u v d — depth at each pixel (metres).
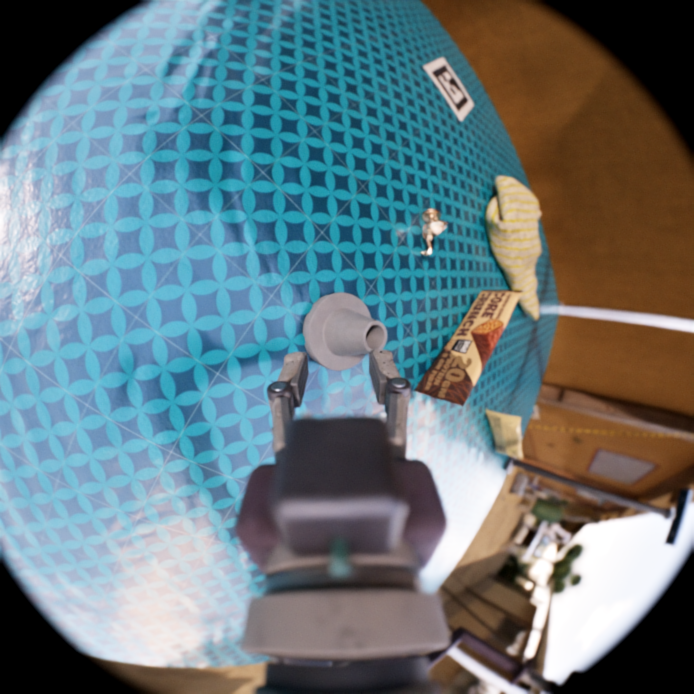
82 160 0.086
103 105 0.081
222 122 0.131
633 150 0.286
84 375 0.111
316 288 0.195
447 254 0.284
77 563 0.098
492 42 0.292
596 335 0.856
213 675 0.949
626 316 0.513
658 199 0.316
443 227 0.236
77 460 0.108
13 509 0.072
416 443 0.298
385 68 0.196
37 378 0.091
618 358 0.844
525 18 0.197
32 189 0.070
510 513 4.490
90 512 0.111
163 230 0.128
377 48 0.185
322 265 0.195
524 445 2.839
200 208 0.138
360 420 0.057
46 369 0.095
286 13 0.122
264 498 0.060
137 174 0.110
